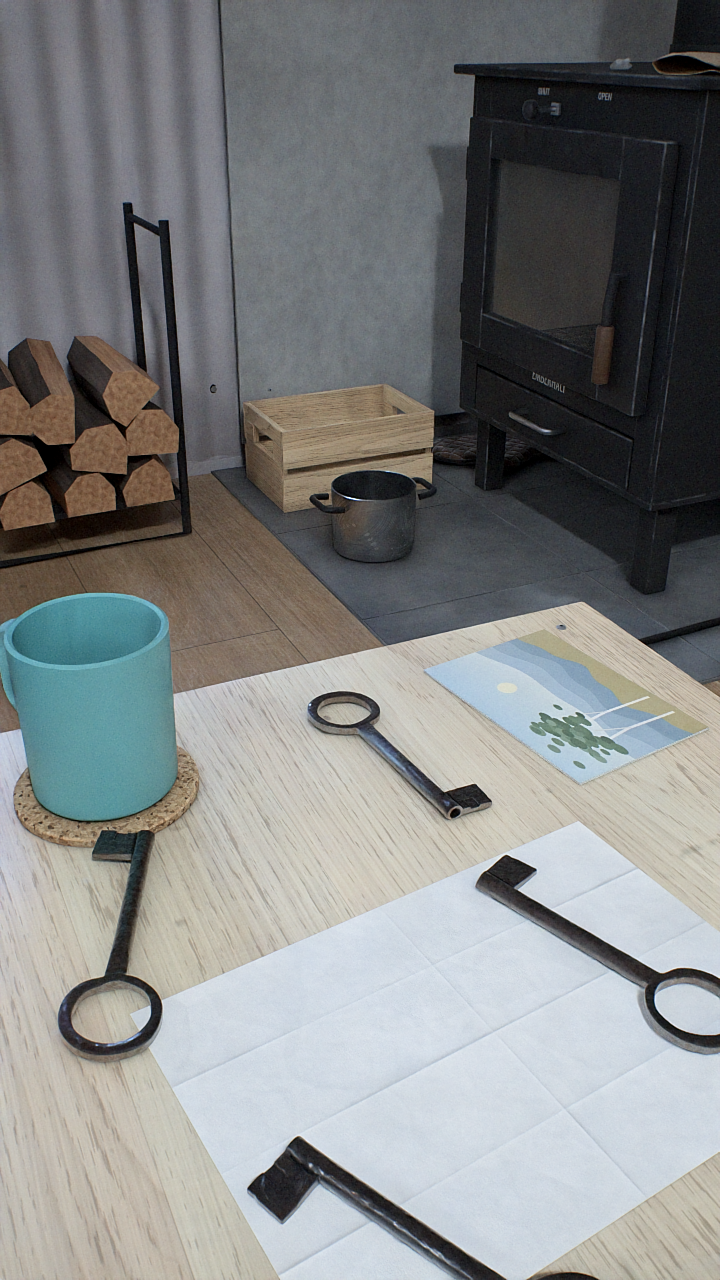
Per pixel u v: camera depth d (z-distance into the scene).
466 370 2.008
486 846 0.573
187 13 1.841
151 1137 0.423
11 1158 0.415
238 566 1.819
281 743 0.655
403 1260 0.380
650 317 1.507
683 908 0.533
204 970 0.498
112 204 1.921
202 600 1.711
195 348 2.080
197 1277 0.375
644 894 0.541
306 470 2.063
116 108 1.855
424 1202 0.399
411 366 2.253
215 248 2.022
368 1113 0.432
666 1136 0.423
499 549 1.866
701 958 0.504
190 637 1.607
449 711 0.686
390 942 0.513
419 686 0.712
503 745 0.654
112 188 1.911
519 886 0.540
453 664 0.733
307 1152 0.406
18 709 0.565
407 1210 0.396
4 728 1.398
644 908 0.533
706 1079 0.446
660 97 1.428
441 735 0.663
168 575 1.789
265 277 2.044
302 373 2.159
